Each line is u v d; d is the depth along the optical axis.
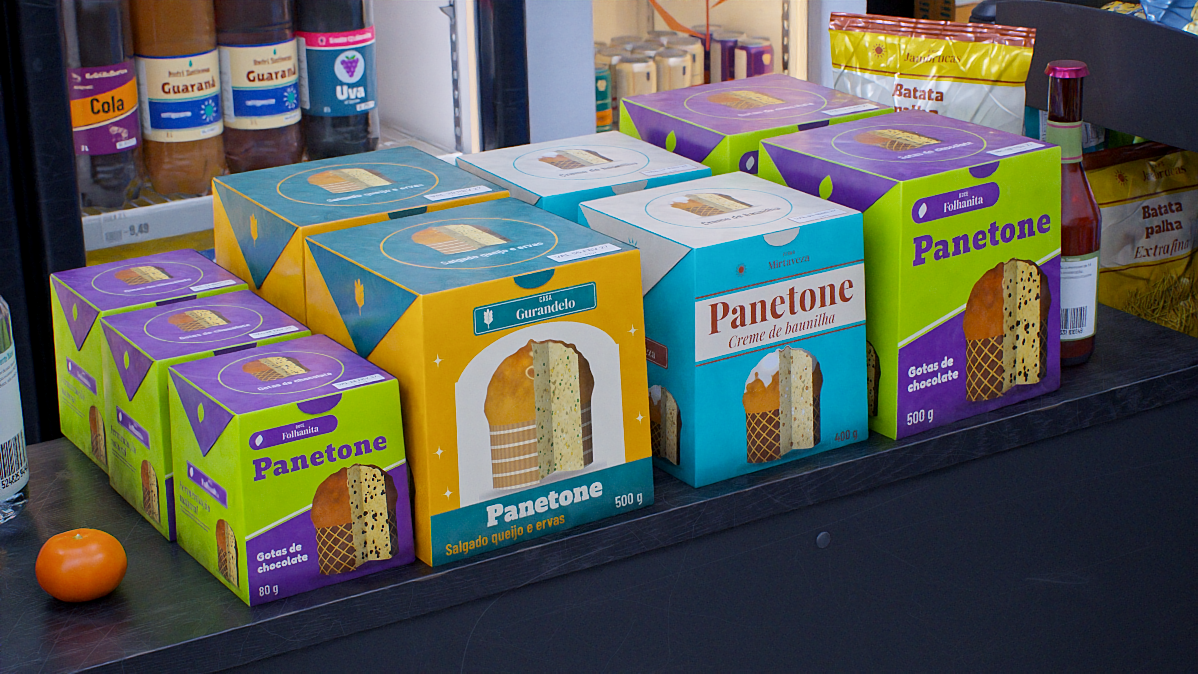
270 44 2.786
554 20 2.981
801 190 1.592
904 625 1.602
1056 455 1.638
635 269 1.409
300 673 1.344
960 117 1.774
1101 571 1.698
